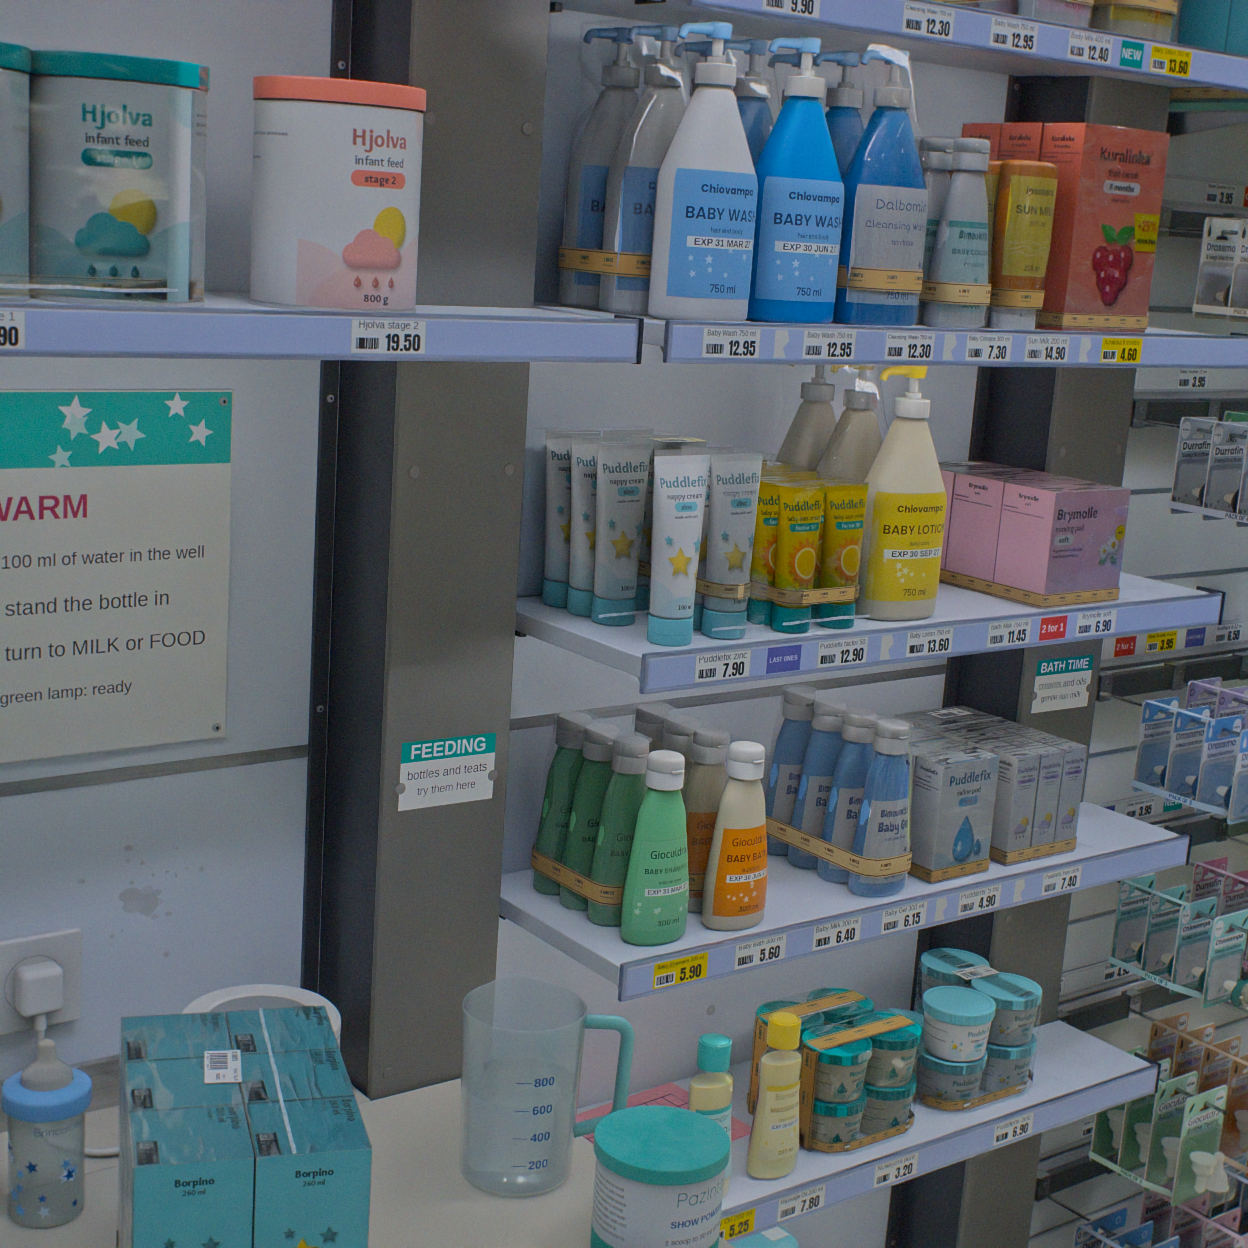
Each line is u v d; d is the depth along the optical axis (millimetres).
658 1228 1420
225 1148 1210
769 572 1738
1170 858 2110
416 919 1690
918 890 1895
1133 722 2426
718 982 2085
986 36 1675
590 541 1718
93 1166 1550
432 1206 1524
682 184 1548
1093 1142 2334
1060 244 1851
